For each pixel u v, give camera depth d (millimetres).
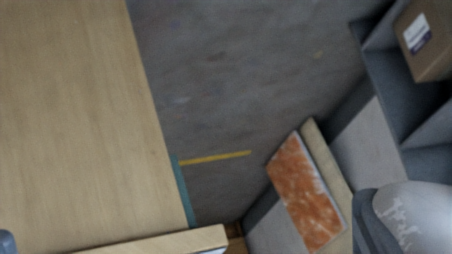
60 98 1296
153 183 1300
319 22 2479
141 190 1289
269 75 2769
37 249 1202
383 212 75
